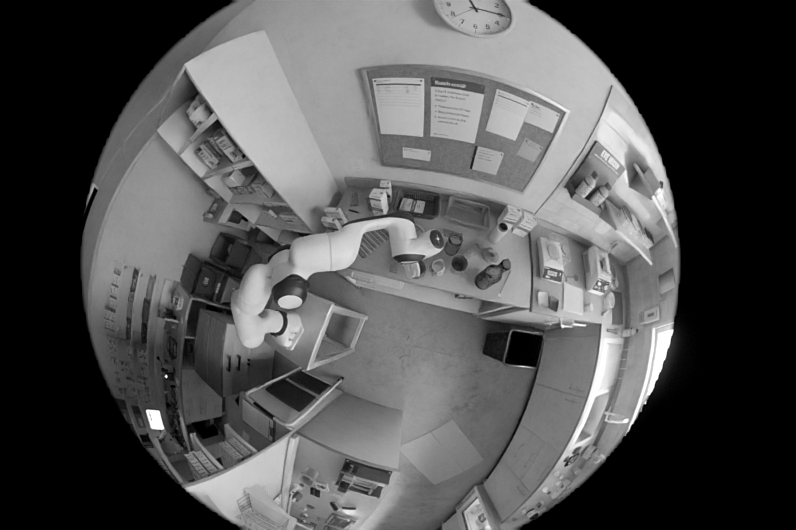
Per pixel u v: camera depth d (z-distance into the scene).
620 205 0.309
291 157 0.739
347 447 0.664
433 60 0.332
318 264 0.444
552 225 0.816
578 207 0.577
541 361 1.145
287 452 0.538
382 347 1.626
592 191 0.421
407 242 0.556
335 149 0.906
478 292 0.819
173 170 0.886
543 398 0.850
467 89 0.397
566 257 0.771
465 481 0.782
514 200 0.831
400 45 0.298
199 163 0.639
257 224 1.306
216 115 0.288
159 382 0.636
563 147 0.384
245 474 0.206
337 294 1.890
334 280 1.954
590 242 0.700
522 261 0.829
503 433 1.007
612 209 0.349
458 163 0.765
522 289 0.776
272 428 0.642
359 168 1.011
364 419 1.063
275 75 0.392
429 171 0.878
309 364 0.782
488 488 0.516
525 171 0.617
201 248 1.616
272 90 0.434
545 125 0.355
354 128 0.741
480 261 0.874
